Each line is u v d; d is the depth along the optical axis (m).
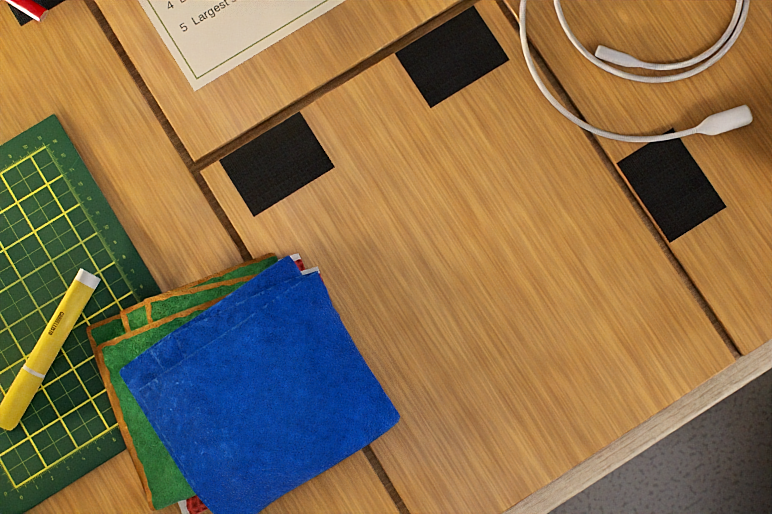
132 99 0.738
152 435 0.694
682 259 0.719
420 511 0.698
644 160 0.728
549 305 0.716
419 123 0.734
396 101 0.736
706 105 0.734
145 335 0.698
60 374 0.709
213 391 0.682
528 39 0.748
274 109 0.736
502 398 0.708
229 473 0.678
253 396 0.683
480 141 0.731
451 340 0.713
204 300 0.703
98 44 0.743
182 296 0.704
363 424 0.685
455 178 0.728
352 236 0.723
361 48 0.742
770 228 0.722
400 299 0.717
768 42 0.739
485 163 0.729
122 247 0.720
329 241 0.723
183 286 0.710
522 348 0.712
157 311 0.702
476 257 0.721
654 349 0.711
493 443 0.704
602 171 0.728
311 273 0.706
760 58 0.738
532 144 0.731
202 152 0.733
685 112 0.733
